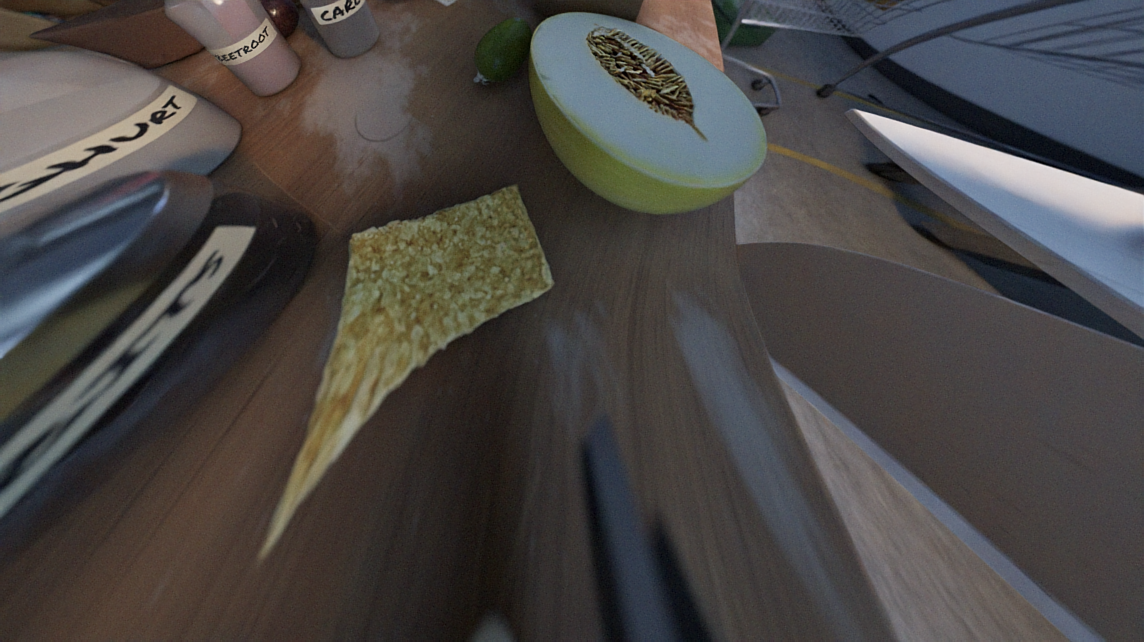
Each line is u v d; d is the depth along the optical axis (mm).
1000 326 164
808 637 69
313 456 65
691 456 76
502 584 68
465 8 317
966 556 433
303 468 64
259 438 80
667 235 126
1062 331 155
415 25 289
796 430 82
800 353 230
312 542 71
